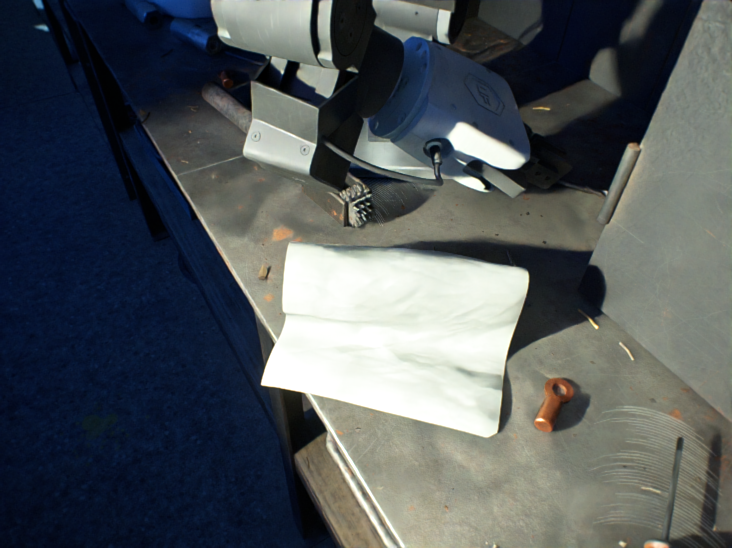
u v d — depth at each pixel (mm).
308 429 953
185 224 1309
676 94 308
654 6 586
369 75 365
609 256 393
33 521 1220
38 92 2499
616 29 633
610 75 661
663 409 368
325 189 394
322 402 366
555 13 696
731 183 301
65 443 1347
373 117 432
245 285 436
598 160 567
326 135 341
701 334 351
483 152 397
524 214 505
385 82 371
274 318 414
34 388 1450
